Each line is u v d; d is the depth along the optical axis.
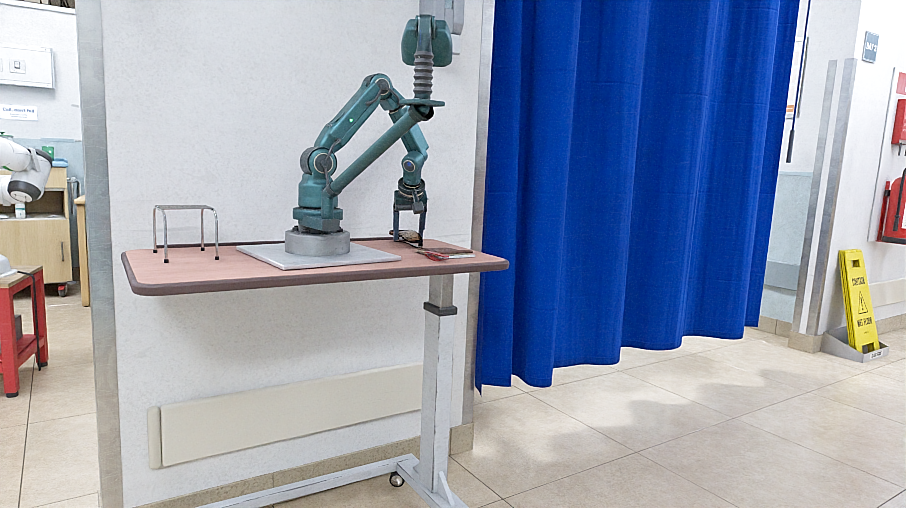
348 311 1.729
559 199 2.042
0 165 2.111
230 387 1.574
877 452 2.183
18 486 1.725
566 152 2.030
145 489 1.496
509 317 2.087
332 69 1.591
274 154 1.542
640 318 2.623
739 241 2.777
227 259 1.287
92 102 1.306
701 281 2.838
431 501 1.605
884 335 3.804
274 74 1.511
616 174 2.271
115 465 1.447
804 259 3.354
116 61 1.320
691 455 2.095
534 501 1.768
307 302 1.655
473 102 1.853
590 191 2.294
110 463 1.440
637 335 2.638
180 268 1.171
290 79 1.535
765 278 3.716
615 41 2.191
